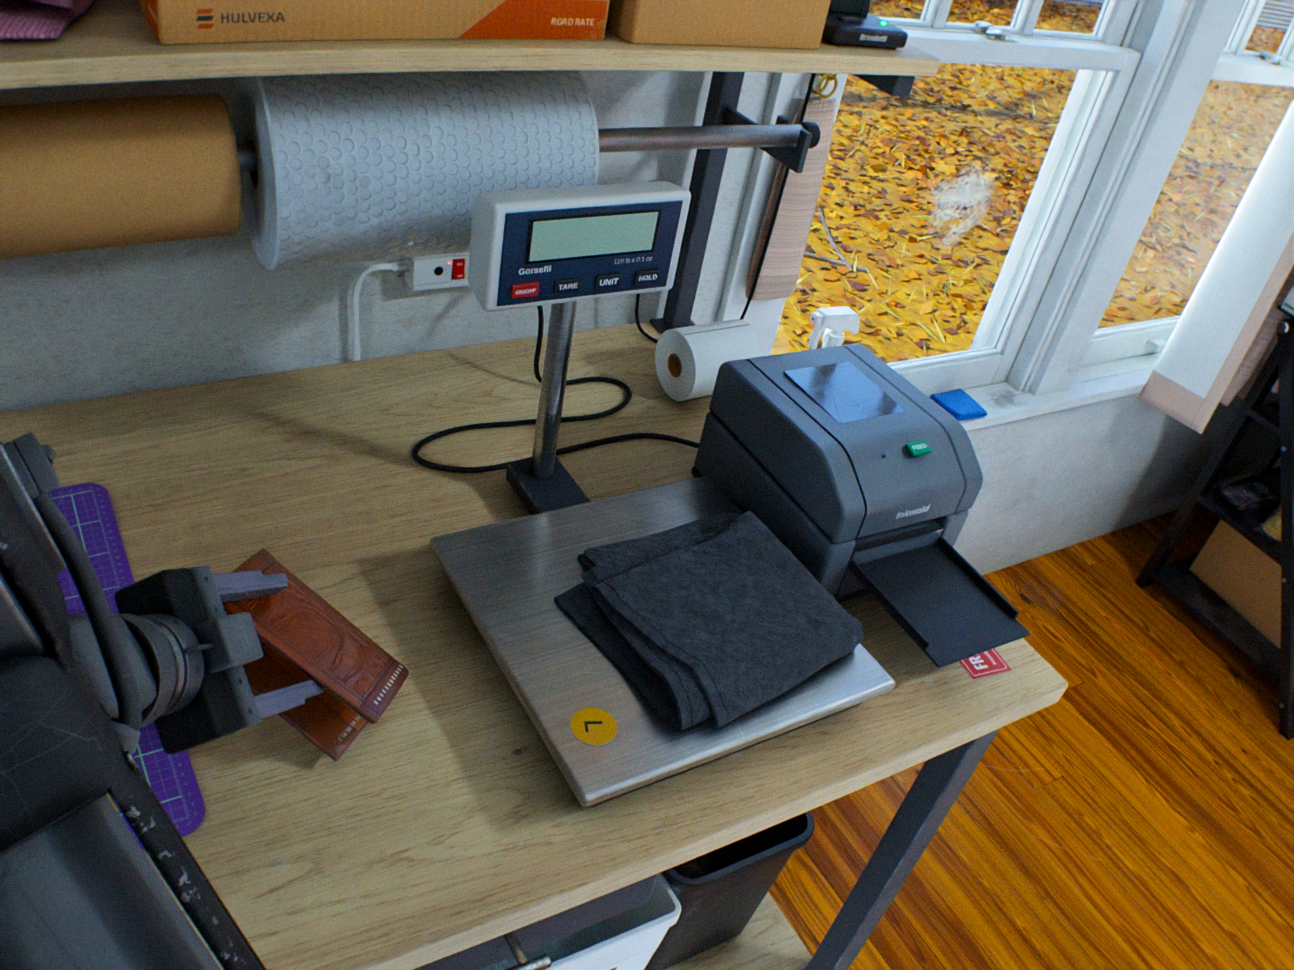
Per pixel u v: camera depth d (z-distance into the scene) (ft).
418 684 2.956
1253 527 7.694
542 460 3.563
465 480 3.719
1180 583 8.388
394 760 2.738
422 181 2.938
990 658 3.409
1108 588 8.570
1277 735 7.465
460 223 3.101
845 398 3.494
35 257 3.398
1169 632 8.236
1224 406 8.809
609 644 2.928
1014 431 7.262
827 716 3.030
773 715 2.835
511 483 3.647
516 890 2.497
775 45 3.013
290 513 3.435
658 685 2.829
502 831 2.622
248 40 2.336
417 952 2.344
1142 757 7.097
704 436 3.796
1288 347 6.915
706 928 4.603
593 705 2.765
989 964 5.663
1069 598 8.383
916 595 3.305
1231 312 6.801
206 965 0.877
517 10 2.612
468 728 2.862
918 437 3.385
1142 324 7.673
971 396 6.839
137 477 3.450
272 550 3.284
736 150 4.571
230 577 2.339
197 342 3.900
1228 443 7.690
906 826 3.961
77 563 0.838
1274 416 7.391
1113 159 5.996
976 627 3.228
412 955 2.342
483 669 3.040
